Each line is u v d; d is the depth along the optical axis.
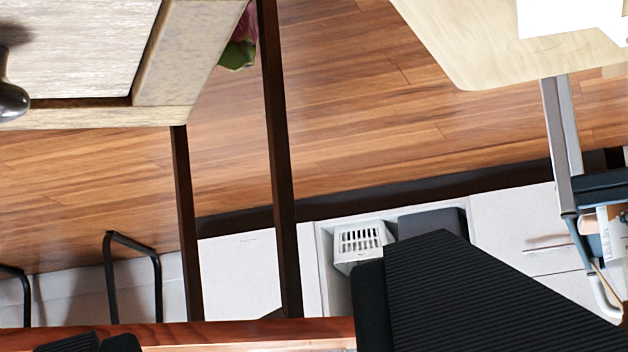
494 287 0.061
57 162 3.920
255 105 3.599
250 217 4.703
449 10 1.248
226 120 3.700
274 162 2.674
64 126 0.601
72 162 3.936
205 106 3.562
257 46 3.167
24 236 4.770
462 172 4.528
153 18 0.500
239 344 2.495
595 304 4.234
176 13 0.487
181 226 3.215
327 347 2.666
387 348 0.061
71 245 4.986
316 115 3.743
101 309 5.324
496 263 0.063
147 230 4.879
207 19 0.496
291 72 3.371
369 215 4.523
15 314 5.423
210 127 3.747
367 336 0.062
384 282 0.066
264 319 2.514
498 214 4.381
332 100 3.627
